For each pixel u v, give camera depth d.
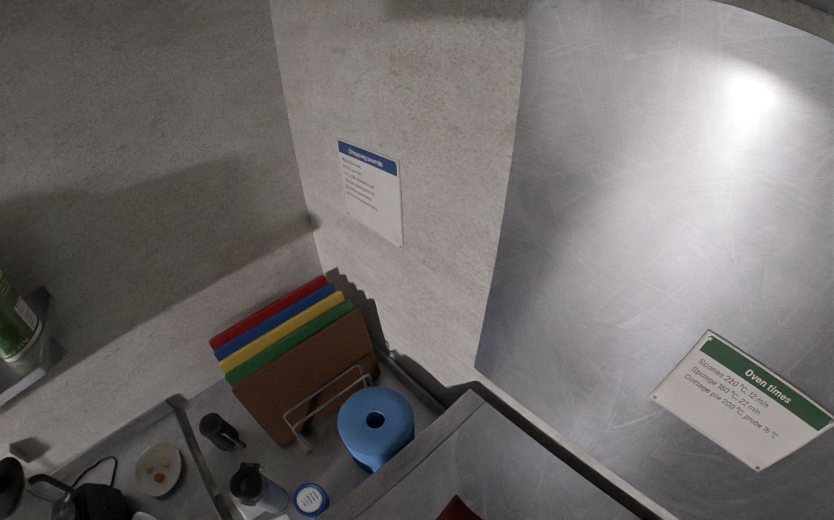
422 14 0.360
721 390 0.278
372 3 0.405
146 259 0.699
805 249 0.168
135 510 0.650
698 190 0.234
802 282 0.178
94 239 0.576
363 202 0.708
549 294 0.440
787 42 0.117
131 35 0.438
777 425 0.223
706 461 0.321
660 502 0.418
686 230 0.259
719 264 0.243
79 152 0.474
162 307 0.787
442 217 0.540
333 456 0.858
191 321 0.876
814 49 0.103
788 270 0.187
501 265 0.487
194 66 0.571
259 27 0.620
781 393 0.215
